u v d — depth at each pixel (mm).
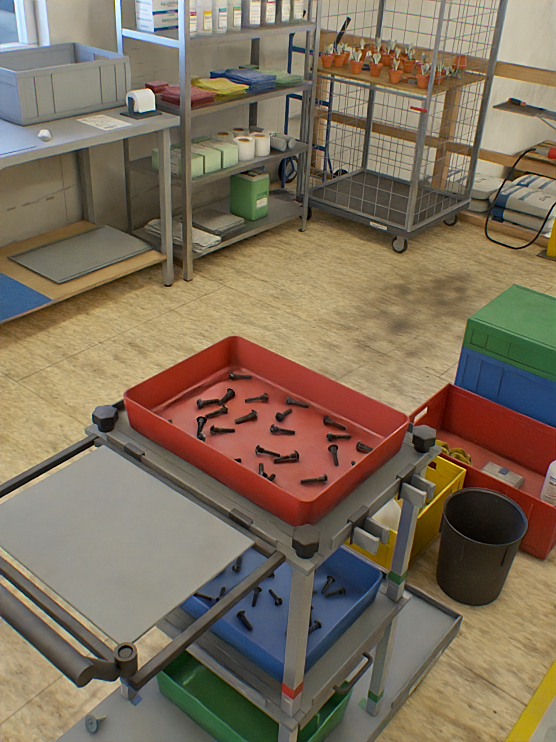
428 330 3696
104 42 3892
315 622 1497
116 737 1695
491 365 2818
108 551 1100
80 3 3705
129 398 1367
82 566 1074
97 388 3136
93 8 3770
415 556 2397
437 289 4082
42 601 1028
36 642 875
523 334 2715
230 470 1227
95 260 3708
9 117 3263
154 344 3452
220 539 1132
